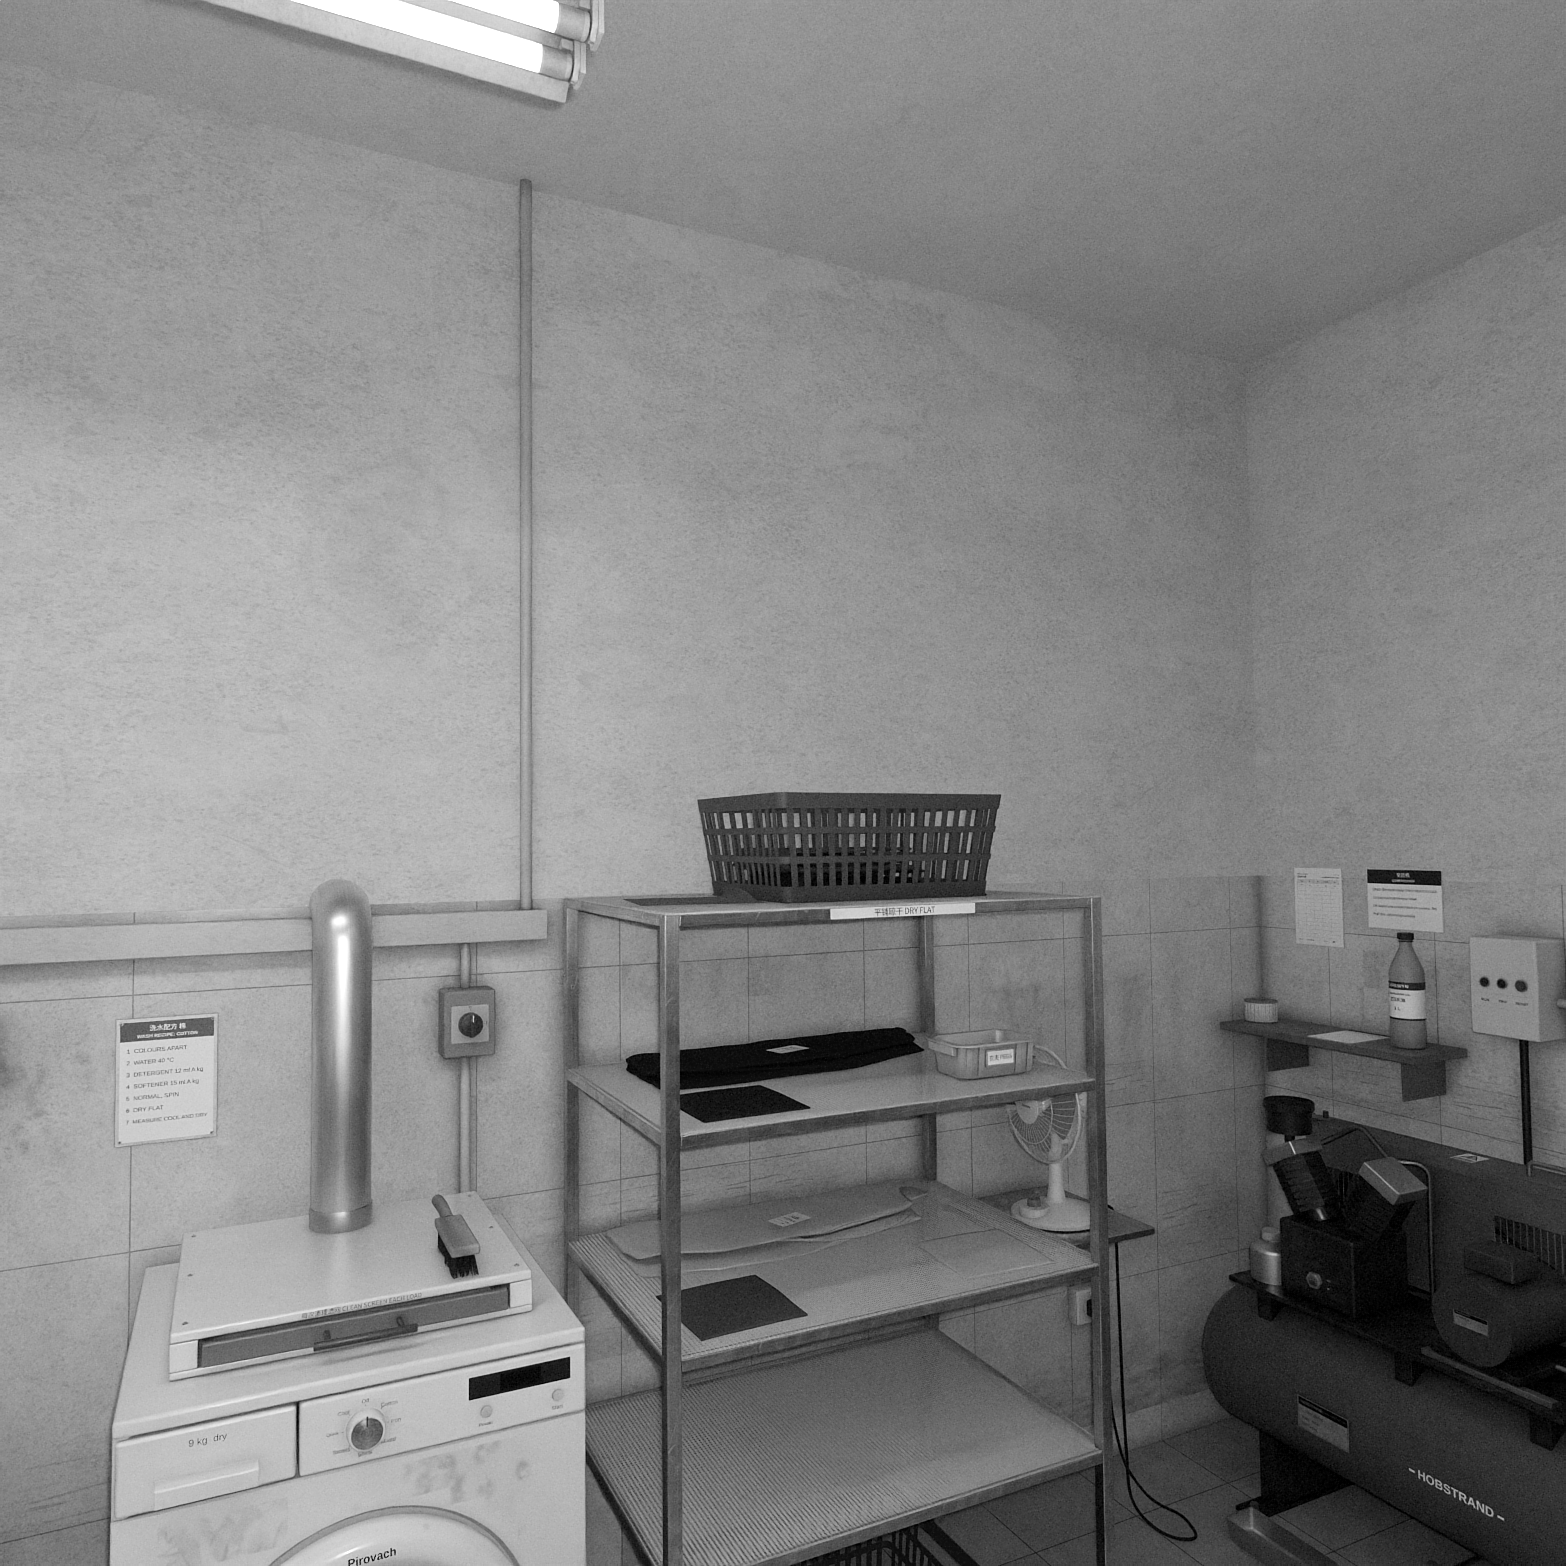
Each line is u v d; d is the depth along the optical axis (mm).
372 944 2021
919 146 2242
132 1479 1434
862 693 2686
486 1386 1631
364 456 2208
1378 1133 2770
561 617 2369
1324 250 2657
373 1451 1561
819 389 2668
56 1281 1927
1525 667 2581
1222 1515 2664
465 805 2266
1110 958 2985
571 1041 2302
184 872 2041
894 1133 2671
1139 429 3113
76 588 1985
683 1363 1768
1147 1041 3030
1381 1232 2524
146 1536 1442
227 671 2086
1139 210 2479
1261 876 3234
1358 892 2955
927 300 2816
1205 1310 3082
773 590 2592
